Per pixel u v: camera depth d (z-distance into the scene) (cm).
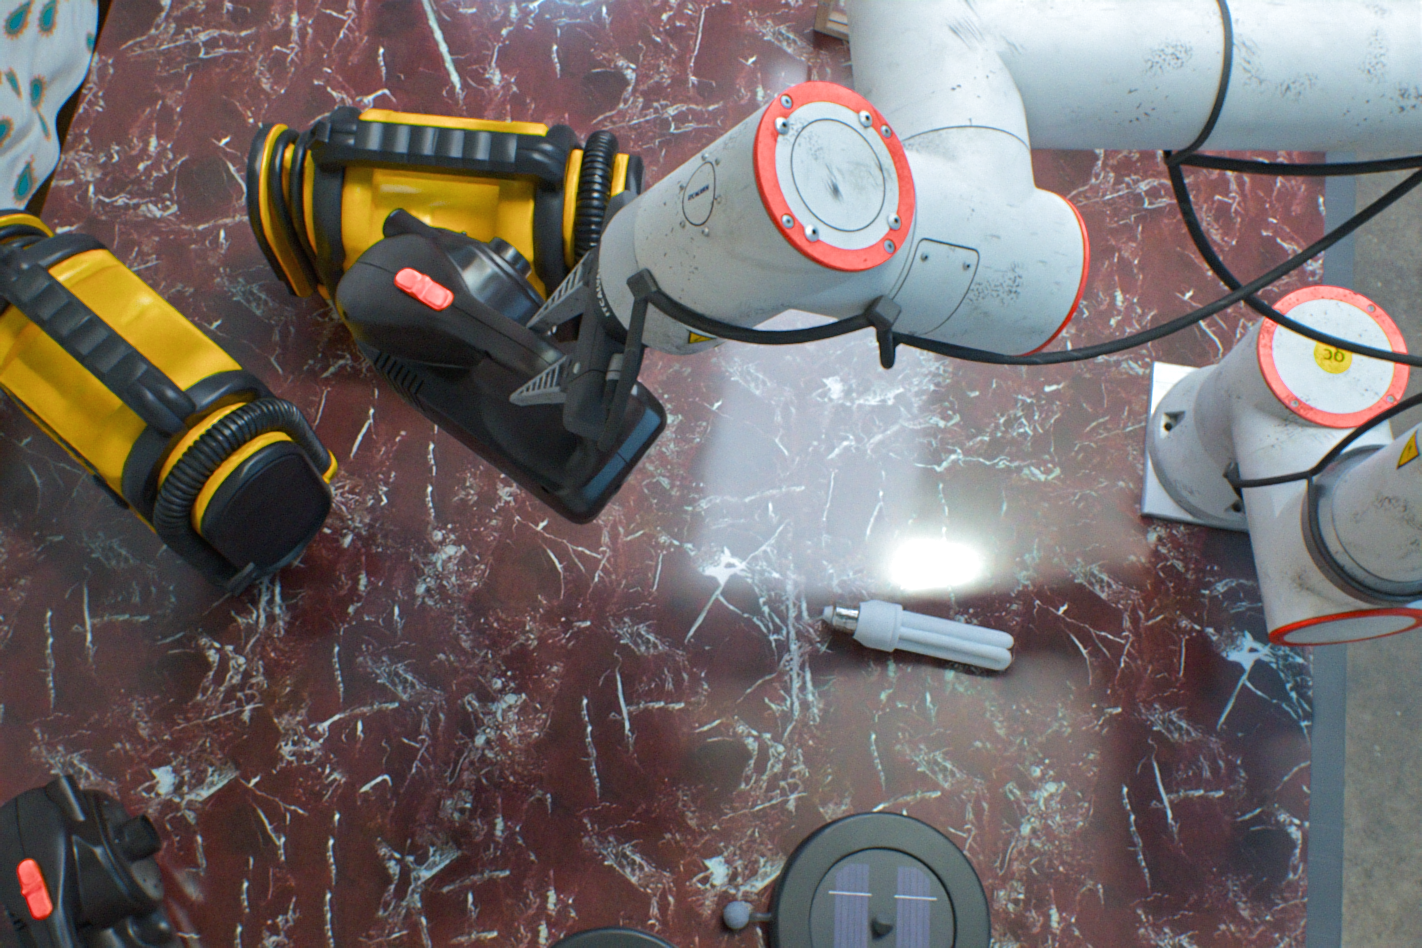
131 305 111.1
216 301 132.4
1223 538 129.2
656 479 128.8
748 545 127.3
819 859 116.7
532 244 113.4
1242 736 123.8
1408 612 105.1
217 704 121.3
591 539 126.9
